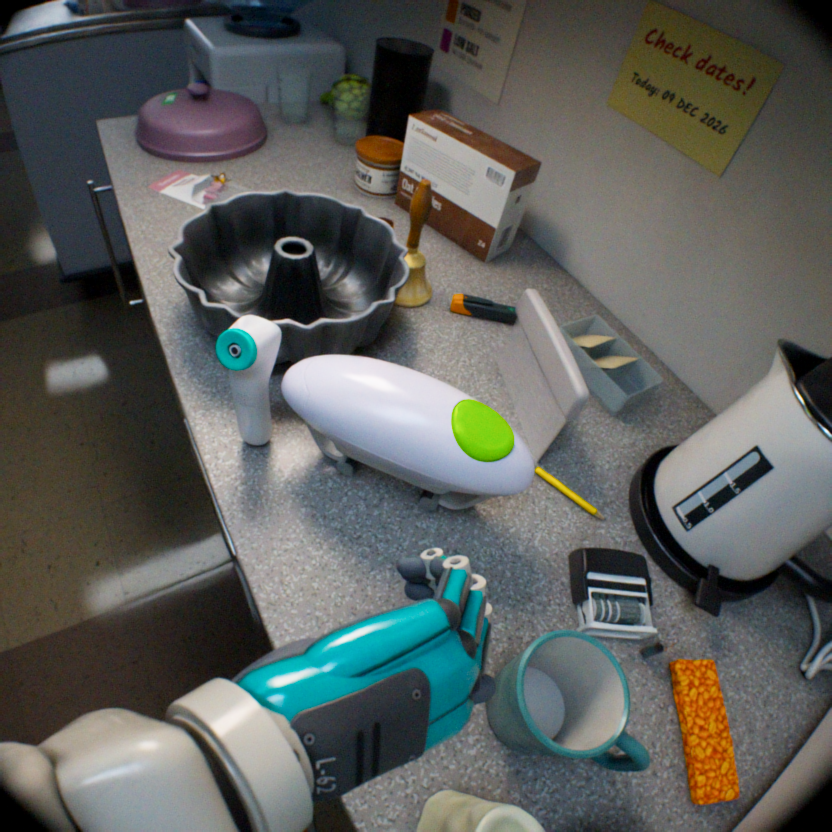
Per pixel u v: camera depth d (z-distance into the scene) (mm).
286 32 1051
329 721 114
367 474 486
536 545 469
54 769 86
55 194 1411
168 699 1056
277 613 390
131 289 1852
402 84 791
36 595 1130
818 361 396
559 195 759
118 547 1250
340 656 123
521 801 333
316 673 119
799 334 518
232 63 991
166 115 778
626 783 349
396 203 814
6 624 1070
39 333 1640
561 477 525
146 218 685
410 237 610
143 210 696
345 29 1132
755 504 388
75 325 1692
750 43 452
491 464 378
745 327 572
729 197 538
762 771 362
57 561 1193
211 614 1194
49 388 1510
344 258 659
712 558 437
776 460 365
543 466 530
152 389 1582
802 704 404
